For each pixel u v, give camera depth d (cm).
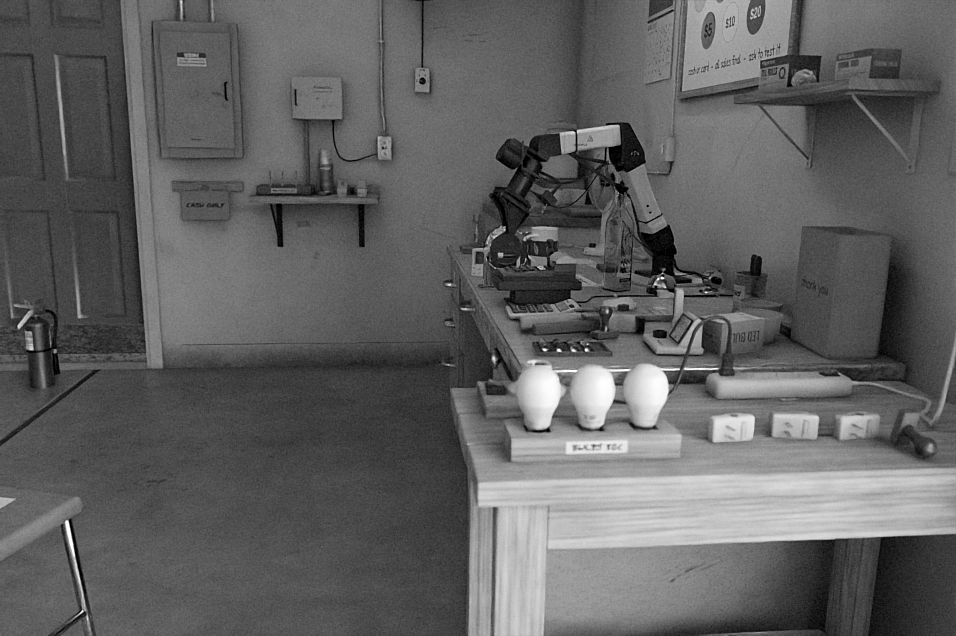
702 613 151.2
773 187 194.2
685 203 252.5
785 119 188.0
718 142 226.7
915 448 102.5
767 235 197.5
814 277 149.1
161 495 256.5
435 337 415.1
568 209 325.1
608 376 100.7
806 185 178.7
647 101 289.2
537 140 206.1
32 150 385.6
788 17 184.5
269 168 388.2
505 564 97.1
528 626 99.2
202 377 387.3
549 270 186.9
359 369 405.5
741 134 211.7
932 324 137.3
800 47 180.9
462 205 402.2
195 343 402.1
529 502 94.4
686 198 251.6
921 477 99.5
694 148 244.7
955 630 132.2
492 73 390.3
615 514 97.5
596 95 361.0
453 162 397.2
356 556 220.1
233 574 209.9
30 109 381.8
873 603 154.8
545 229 233.0
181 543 225.8
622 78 320.3
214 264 395.0
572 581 146.7
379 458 289.8
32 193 389.4
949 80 132.7
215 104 369.2
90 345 407.7
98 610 192.8
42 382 365.6
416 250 404.5
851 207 161.3
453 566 215.7
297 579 208.0
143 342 410.3
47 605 194.6
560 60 392.5
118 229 398.0
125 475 271.5
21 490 154.7
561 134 206.4
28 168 387.0
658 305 189.5
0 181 386.7
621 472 96.9
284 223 394.5
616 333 157.2
